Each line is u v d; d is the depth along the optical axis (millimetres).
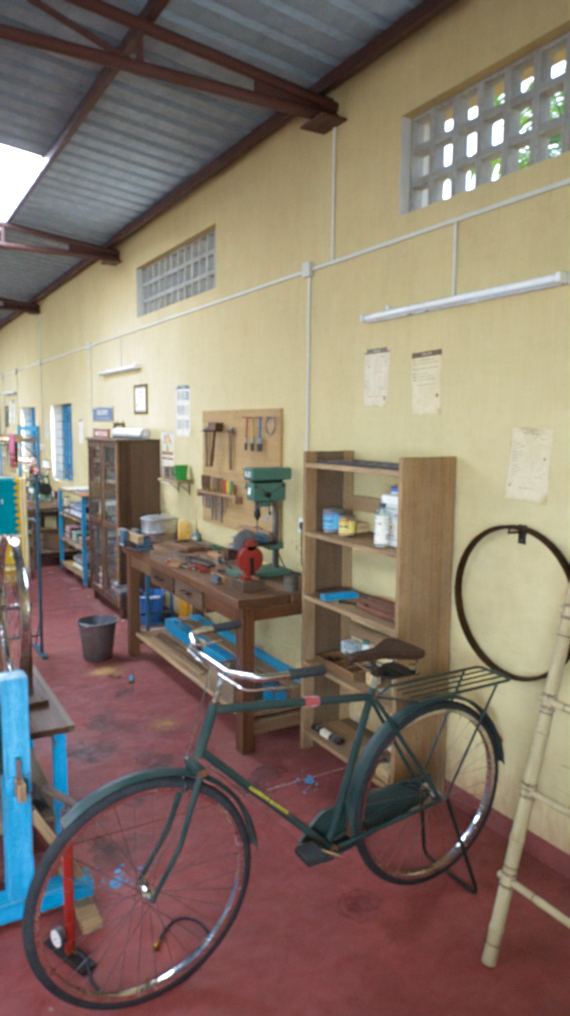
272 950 2395
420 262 3337
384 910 2596
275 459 4584
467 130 3142
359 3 3135
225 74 3829
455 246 3123
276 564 4384
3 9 3465
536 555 2839
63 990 2032
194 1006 2162
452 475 3180
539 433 2794
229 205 5008
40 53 3858
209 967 2318
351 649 3821
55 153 4945
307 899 2654
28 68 4020
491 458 3018
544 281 2668
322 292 4057
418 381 3389
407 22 3153
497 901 2332
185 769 2167
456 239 3119
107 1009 2108
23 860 2477
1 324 12714
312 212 4104
